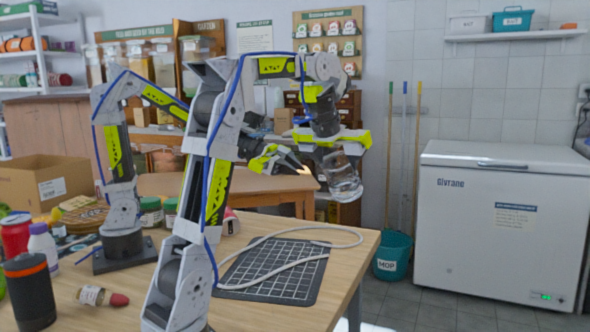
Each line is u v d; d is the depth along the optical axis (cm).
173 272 53.1
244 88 55.1
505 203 196.9
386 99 273.9
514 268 202.0
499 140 249.8
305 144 85.7
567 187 183.9
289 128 259.3
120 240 87.0
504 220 198.9
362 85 280.1
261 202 189.2
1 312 70.4
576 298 203.2
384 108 277.3
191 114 55.6
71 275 83.9
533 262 197.5
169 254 55.5
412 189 280.5
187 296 51.9
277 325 65.7
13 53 357.5
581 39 220.2
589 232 192.2
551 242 192.0
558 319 197.2
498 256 204.1
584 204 182.4
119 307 71.6
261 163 84.2
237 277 81.5
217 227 54.6
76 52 383.1
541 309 206.1
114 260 87.4
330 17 276.3
